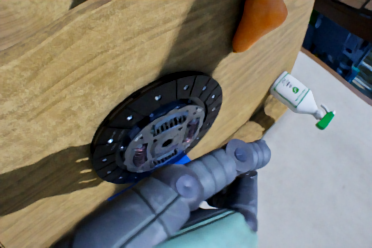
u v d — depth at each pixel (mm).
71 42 151
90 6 155
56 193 248
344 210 476
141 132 272
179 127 337
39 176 203
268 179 597
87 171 274
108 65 197
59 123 188
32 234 272
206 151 610
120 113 229
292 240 443
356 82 4149
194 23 243
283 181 582
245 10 263
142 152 298
